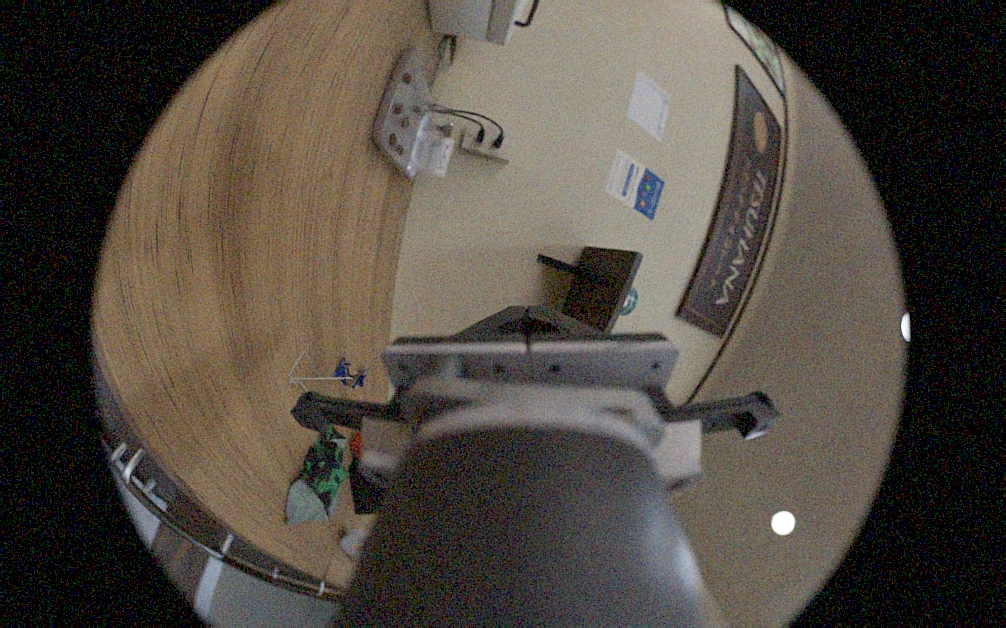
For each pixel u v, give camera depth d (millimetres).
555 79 338
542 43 278
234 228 75
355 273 285
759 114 317
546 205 502
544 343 55
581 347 52
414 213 464
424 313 584
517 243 538
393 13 71
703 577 634
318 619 778
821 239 422
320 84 77
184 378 55
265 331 127
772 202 521
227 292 83
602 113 390
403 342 63
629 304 504
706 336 833
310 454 207
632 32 235
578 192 494
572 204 507
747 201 524
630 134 421
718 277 672
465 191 460
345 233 223
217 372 81
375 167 232
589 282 522
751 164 445
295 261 148
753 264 669
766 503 542
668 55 267
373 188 252
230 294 86
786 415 602
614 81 339
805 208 472
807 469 404
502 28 137
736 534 612
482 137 367
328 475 214
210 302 71
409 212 460
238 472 91
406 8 76
